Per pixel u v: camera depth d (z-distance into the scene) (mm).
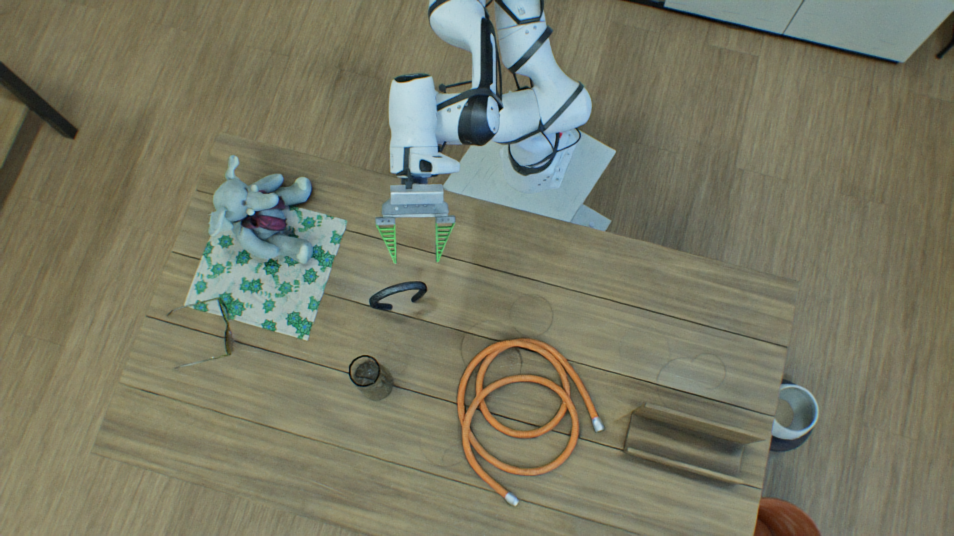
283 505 1850
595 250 2006
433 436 1889
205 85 2989
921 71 2970
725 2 2833
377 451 1881
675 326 1952
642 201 2846
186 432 1897
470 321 1962
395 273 1996
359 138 2924
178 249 2020
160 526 2569
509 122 1824
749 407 1898
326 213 2041
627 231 2816
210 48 3030
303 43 3031
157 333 1963
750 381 1914
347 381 1926
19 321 2755
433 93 1489
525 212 2035
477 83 1535
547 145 1969
